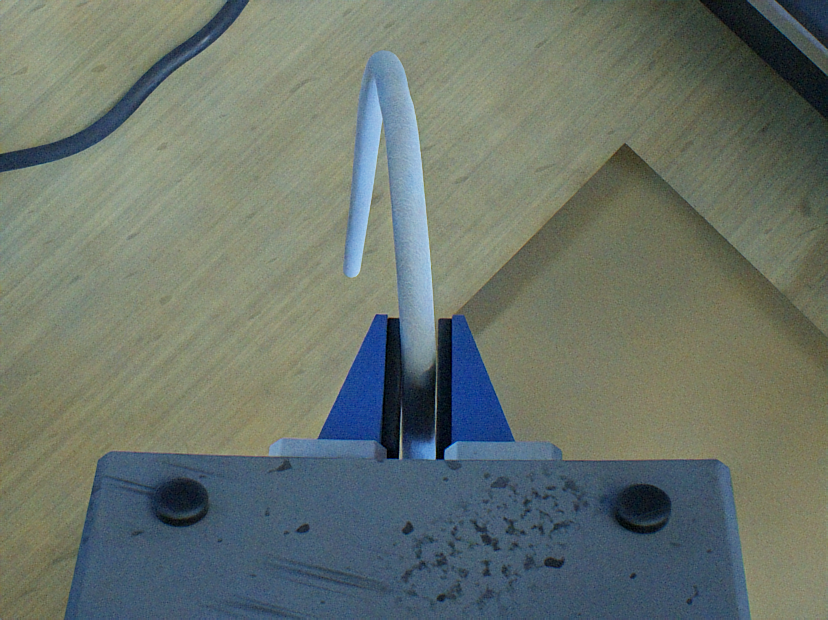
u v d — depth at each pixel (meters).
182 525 0.173
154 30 0.575
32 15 0.578
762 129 0.561
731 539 0.168
